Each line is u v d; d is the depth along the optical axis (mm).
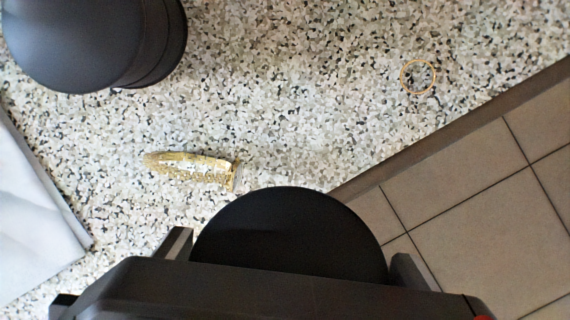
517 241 1275
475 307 140
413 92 359
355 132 371
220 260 197
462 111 363
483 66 358
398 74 363
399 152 372
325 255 197
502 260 1284
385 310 134
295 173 378
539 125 1234
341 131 371
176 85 376
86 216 394
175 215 389
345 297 138
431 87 363
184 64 373
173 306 126
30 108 386
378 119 368
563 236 1265
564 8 349
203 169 383
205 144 380
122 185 389
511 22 353
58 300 146
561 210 1257
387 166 372
